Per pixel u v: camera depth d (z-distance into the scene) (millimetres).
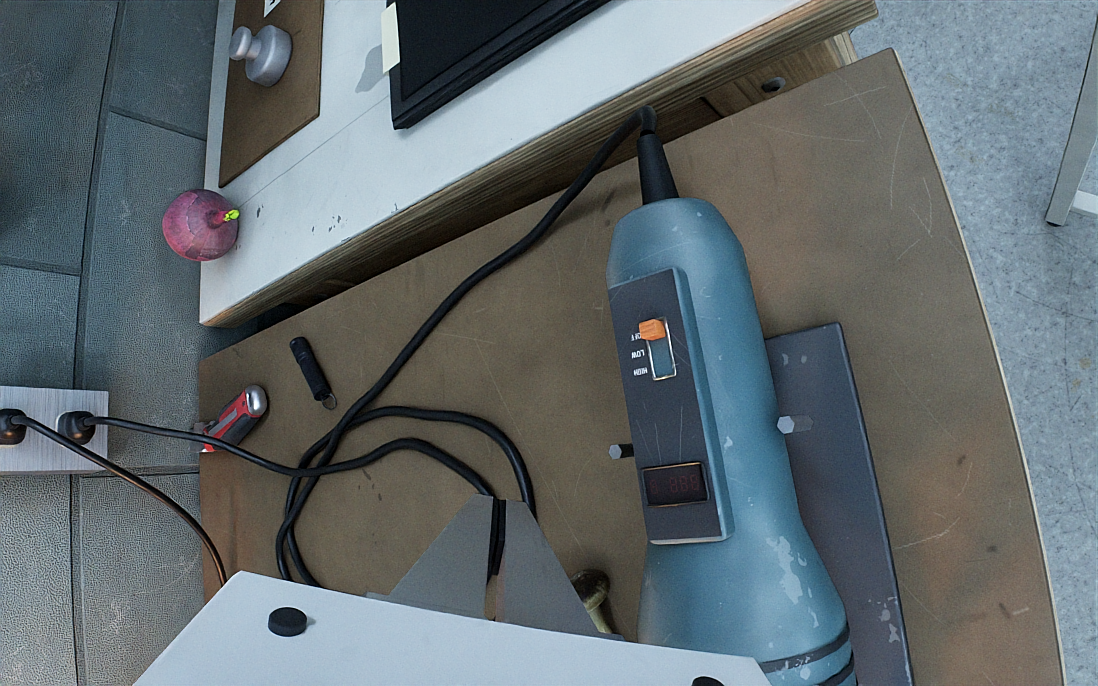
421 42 434
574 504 324
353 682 82
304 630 92
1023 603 197
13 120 552
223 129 668
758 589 178
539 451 342
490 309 379
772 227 277
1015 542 203
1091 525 796
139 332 615
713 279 208
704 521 185
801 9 285
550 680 92
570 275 345
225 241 589
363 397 432
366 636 94
